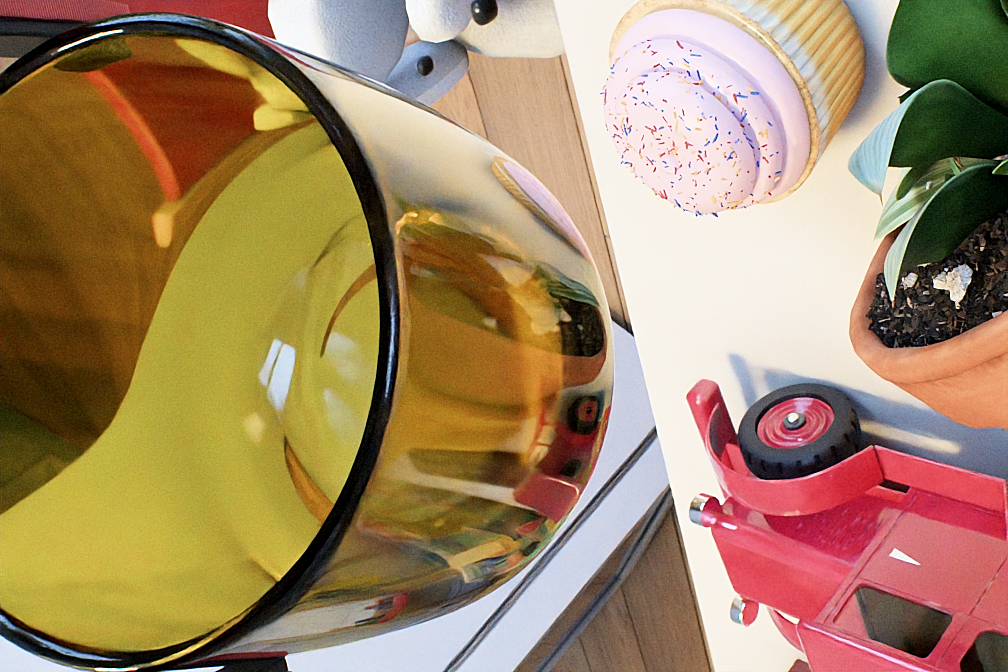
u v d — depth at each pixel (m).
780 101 0.326
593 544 1.406
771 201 0.360
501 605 1.371
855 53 0.345
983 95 0.244
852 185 0.384
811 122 0.333
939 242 0.237
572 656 2.321
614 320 1.567
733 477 0.429
